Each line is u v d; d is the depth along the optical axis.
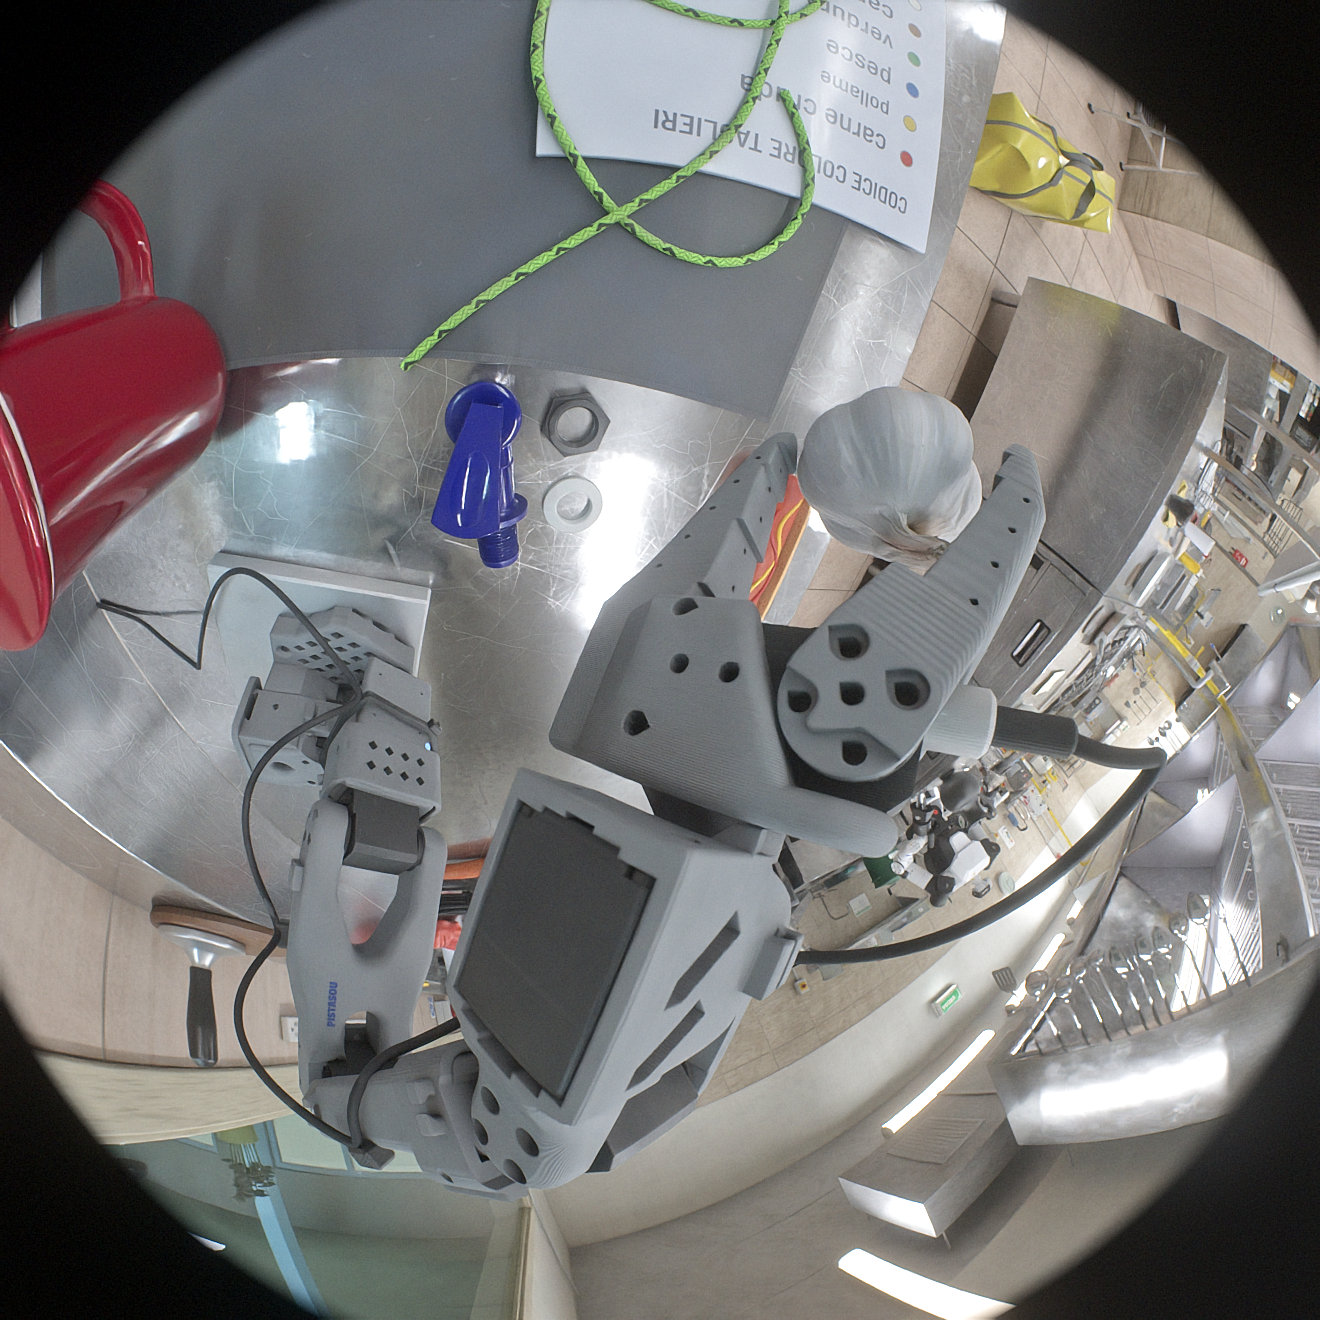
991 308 0.871
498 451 0.126
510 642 0.266
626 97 0.065
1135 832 1.757
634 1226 1.025
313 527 0.164
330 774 0.138
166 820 0.157
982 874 3.431
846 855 2.721
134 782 0.131
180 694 0.180
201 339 0.063
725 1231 0.878
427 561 0.205
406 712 0.175
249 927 0.219
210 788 0.222
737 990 0.053
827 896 3.112
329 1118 0.051
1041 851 3.744
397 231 0.087
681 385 0.178
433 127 0.058
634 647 0.068
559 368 0.156
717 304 0.151
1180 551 0.997
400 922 0.134
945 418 0.069
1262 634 1.721
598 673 0.079
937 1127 0.885
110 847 0.099
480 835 0.457
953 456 0.070
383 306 0.108
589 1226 0.989
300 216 0.062
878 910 3.054
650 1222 1.060
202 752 0.220
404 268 0.100
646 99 0.066
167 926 0.158
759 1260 0.578
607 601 0.087
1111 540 0.708
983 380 1.107
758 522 0.096
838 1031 2.233
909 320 0.172
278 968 0.373
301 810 0.318
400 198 0.077
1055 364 0.712
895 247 0.136
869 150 0.087
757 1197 1.151
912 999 2.432
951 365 1.043
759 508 0.095
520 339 0.141
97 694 0.106
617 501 0.219
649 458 0.206
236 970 0.277
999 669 1.126
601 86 0.059
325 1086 0.058
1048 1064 0.585
